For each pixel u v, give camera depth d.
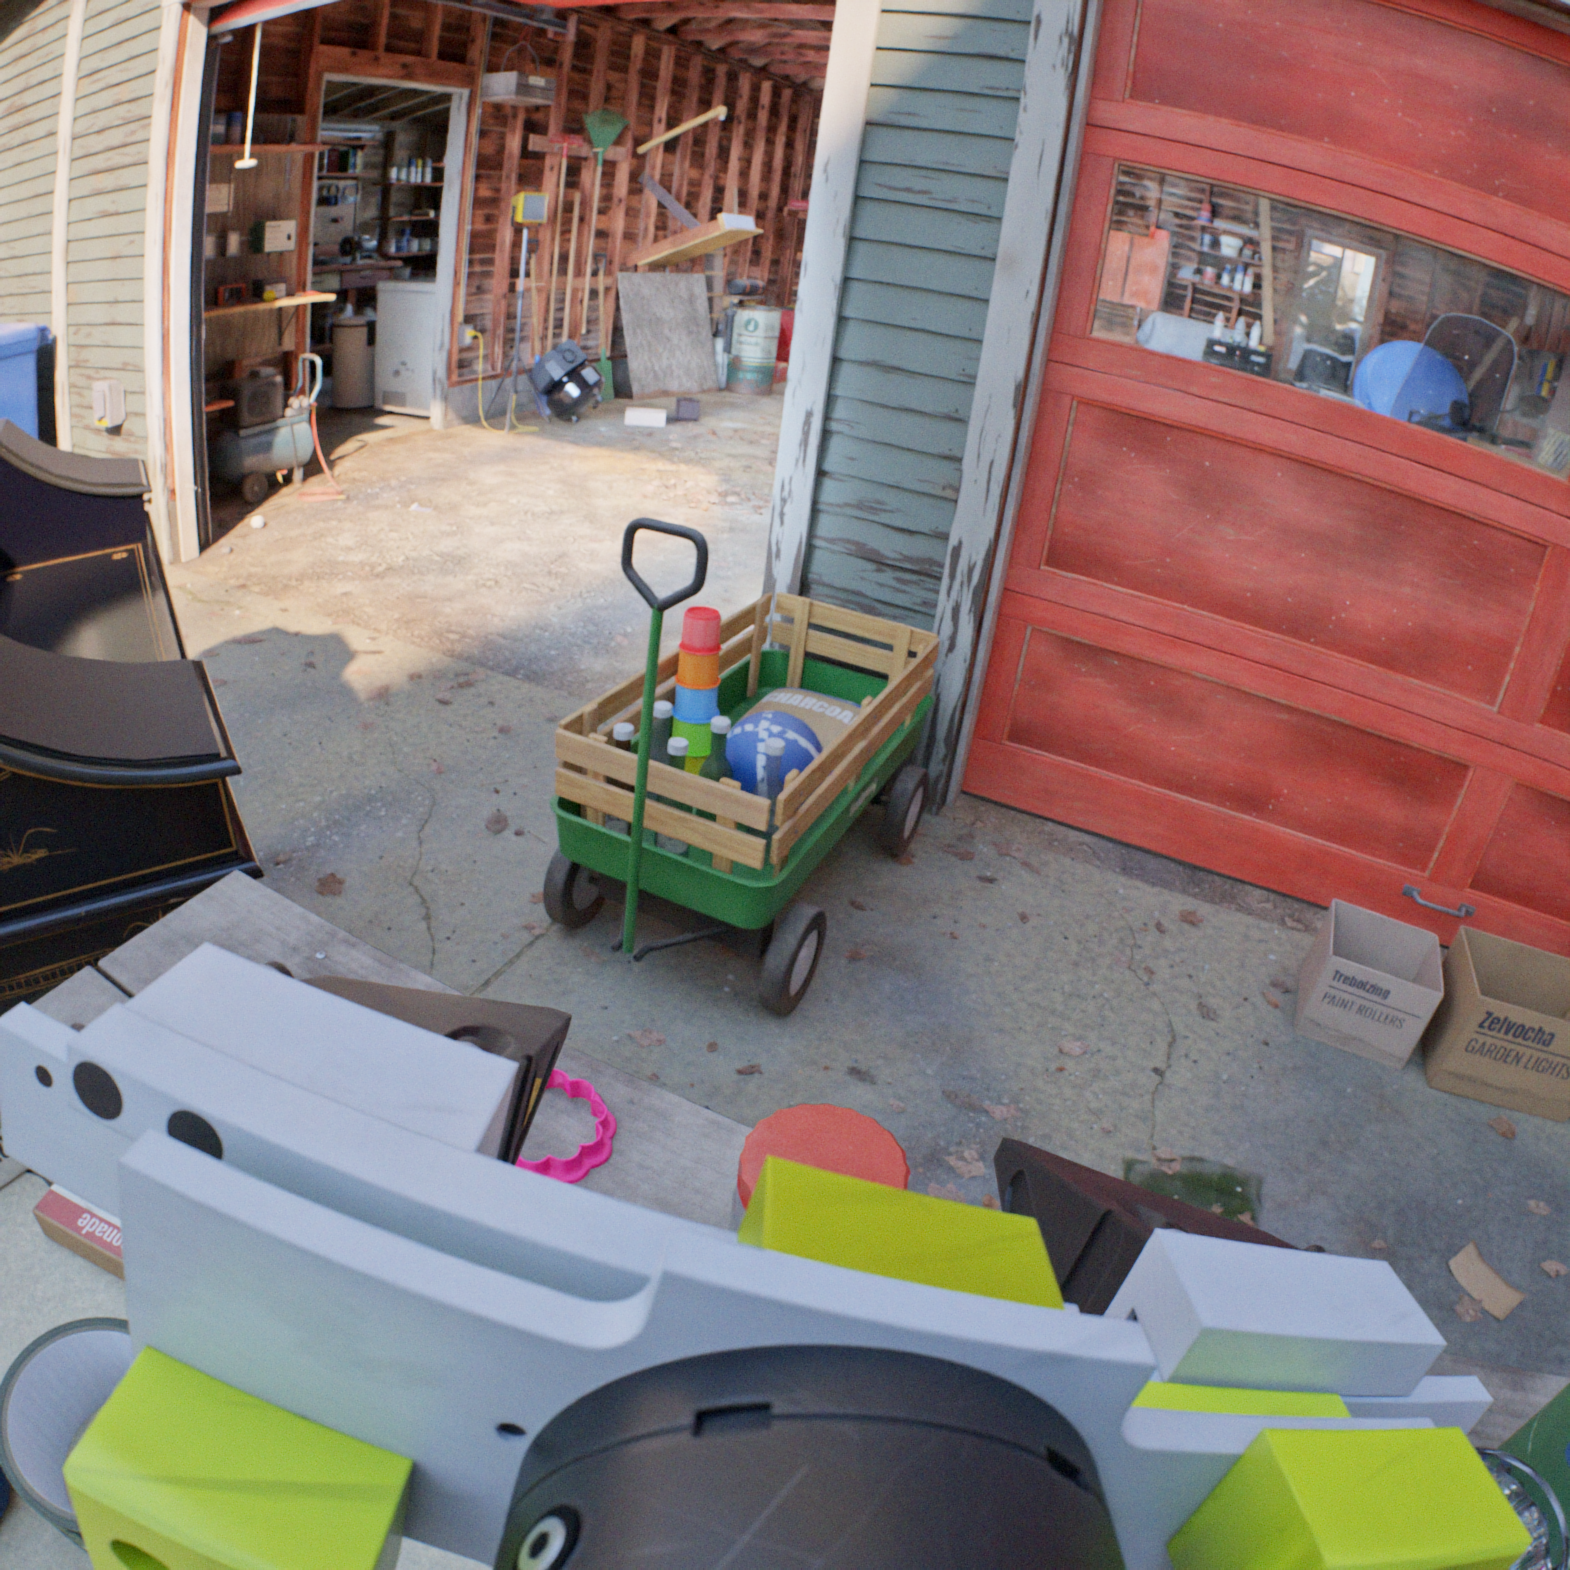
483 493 4.496
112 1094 0.081
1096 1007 1.940
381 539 3.812
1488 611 1.910
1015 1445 0.069
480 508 4.282
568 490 4.666
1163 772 2.377
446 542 3.849
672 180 6.949
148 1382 0.072
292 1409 0.078
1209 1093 1.751
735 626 2.197
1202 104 1.731
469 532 3.977
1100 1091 1.737
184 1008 0.096
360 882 1.971
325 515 4.037
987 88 1.779
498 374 5.903
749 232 6.671
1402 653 2.031
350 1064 0.101
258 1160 0.083
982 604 2.277
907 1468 0.063
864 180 1.963
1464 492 1.829
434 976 1.774
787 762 1.837
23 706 0.680
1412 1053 1.883
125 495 1.406
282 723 2.478
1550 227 1.519
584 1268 0.085
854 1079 1.706
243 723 2.450
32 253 3.132
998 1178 0.180
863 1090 1.685
